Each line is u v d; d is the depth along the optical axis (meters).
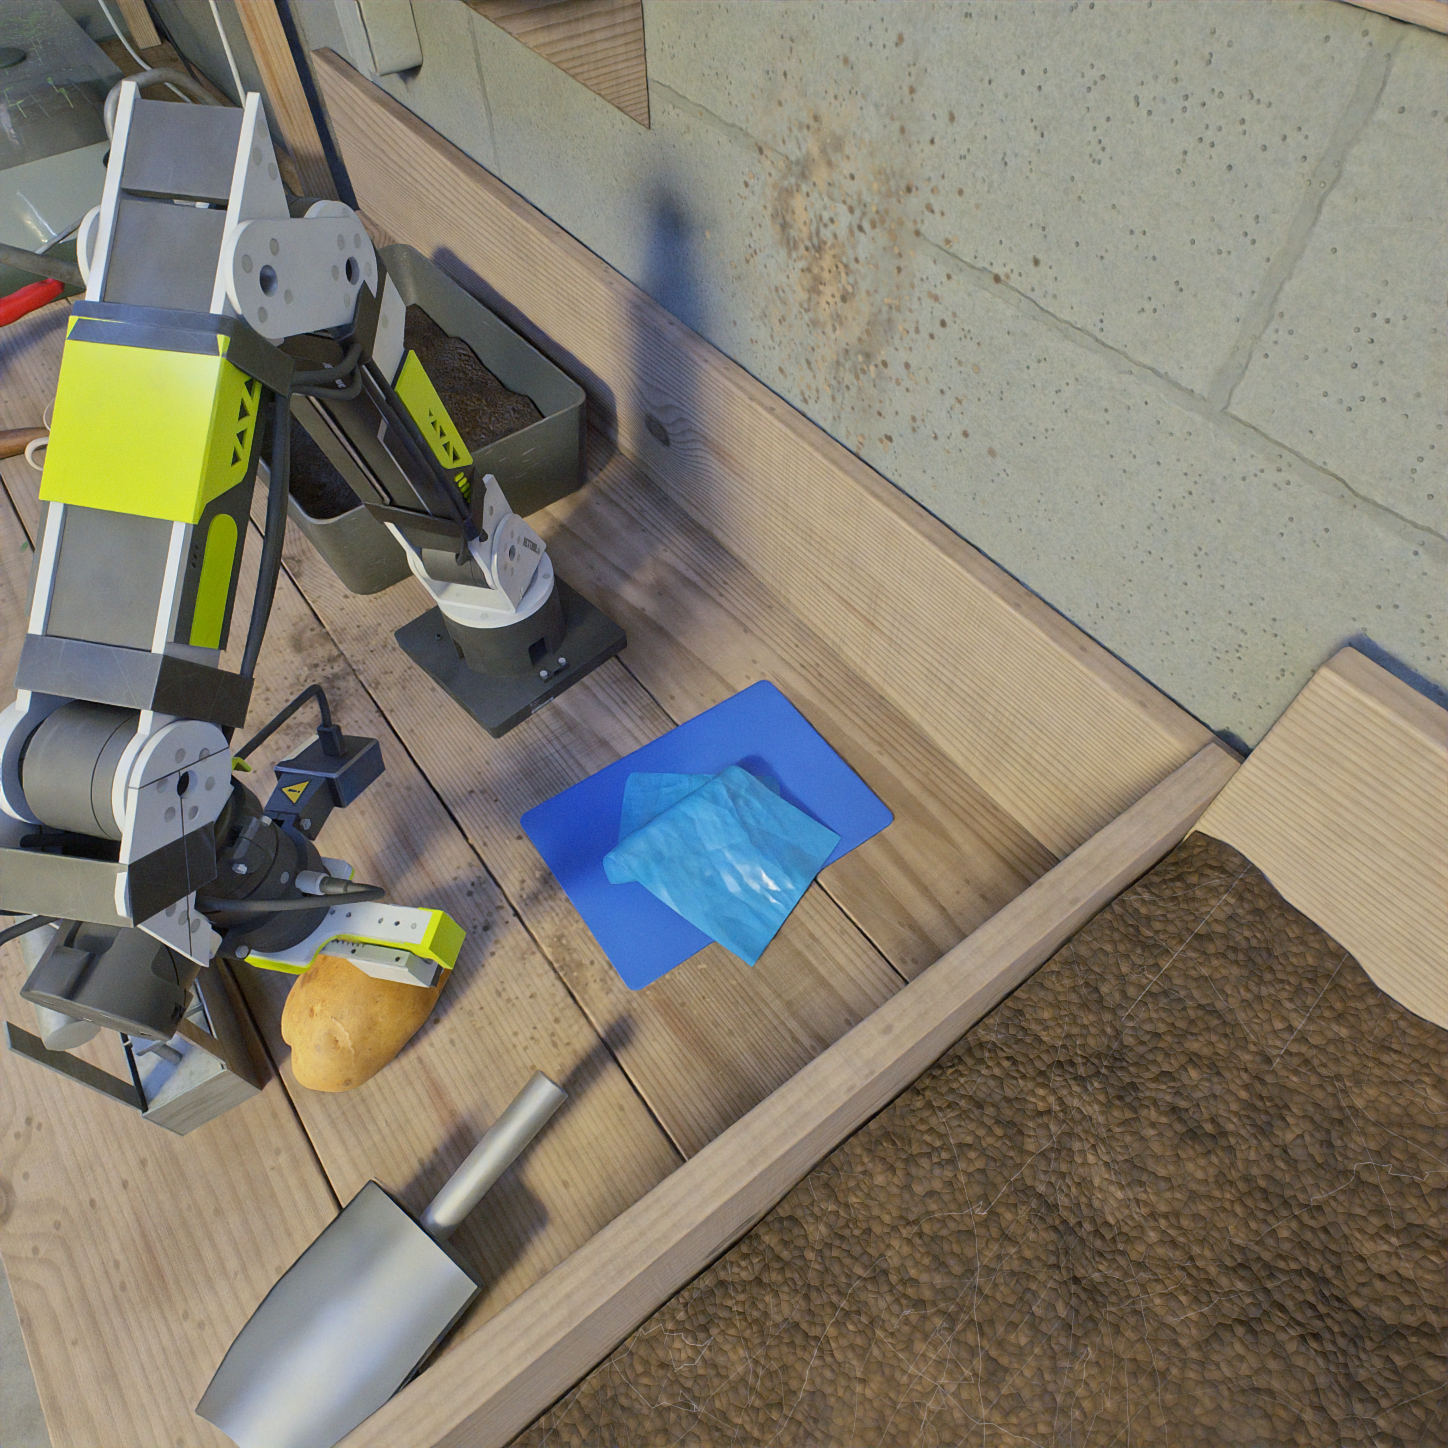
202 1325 0.528
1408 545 0.402
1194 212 0.405
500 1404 0.371
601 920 0.663
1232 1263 0.427
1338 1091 0.448
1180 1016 0.481
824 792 0.722
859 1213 0.475
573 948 0.654
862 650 0.765
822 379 0.673
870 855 0.693
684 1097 0.596
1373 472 0.399
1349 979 0.471
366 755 0.542
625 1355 0.465
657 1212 0.378
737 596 0.844
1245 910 0.487
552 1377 0.412
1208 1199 0.439
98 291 0.376
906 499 0.649
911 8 0.466
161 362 0.370
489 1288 0.537
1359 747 0.413
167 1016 0.408
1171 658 0.540
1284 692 0.490
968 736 0.702
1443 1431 0.380
